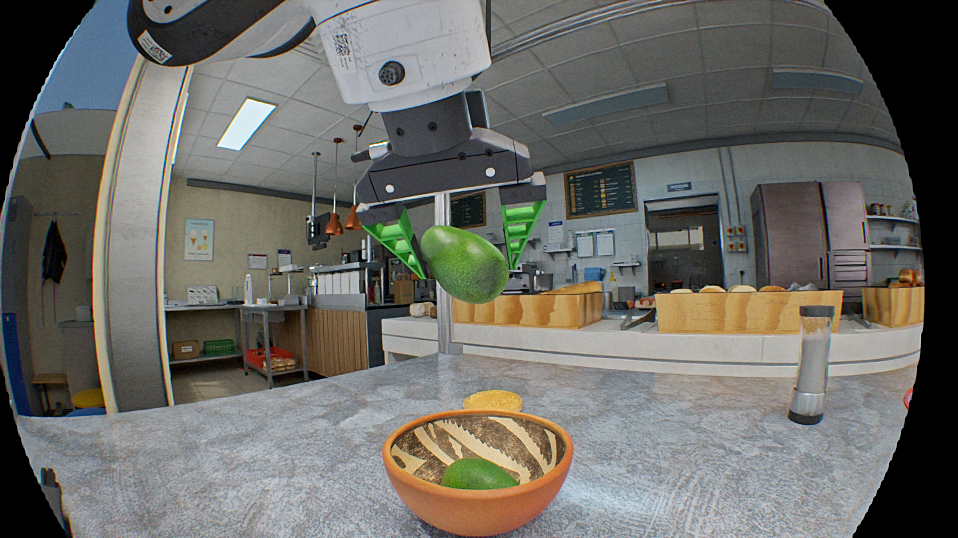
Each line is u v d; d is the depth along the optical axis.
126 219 0.581
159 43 0.085
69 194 1.471
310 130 3.100
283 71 2.063
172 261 3.704
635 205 3.776
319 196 5.516
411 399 0.631
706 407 0.472
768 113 2.255
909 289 0.360
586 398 0.594
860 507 0.085
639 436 0.412
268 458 0.367
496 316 1.416
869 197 1.798
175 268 3.740
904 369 0.241
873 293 0.608
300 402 0.595
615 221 3.969
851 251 1.799
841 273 1.867
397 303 3.331
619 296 2.002
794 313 0.715
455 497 0.200
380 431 0.478
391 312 3.100
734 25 1.321
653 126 3.037
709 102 2.380
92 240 1.637
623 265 3.768
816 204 2.013
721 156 3.085
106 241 0.517
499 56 0.961
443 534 0.251
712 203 5.956
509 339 1.327
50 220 1.324
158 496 0.230
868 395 0.285
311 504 0.283
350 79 0.142
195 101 2.138
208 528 0.211
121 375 0.561
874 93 0.768
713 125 2.794
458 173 0.202
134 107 0.551
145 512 0.195
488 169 0.197
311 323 3.549
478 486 0.242
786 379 0.512
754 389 0.504
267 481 0.314
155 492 0.234
